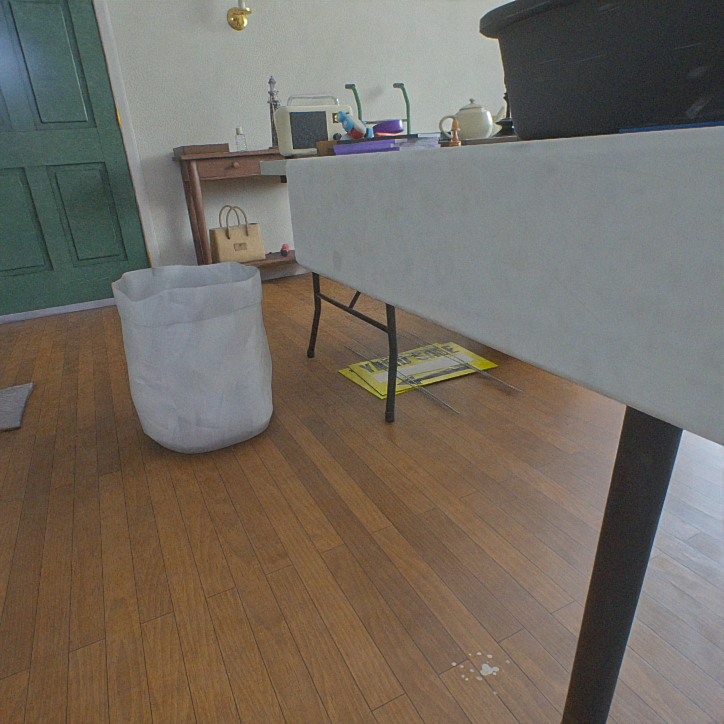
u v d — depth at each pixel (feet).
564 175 0.299
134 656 2.808
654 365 0.274
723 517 3.485
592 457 4.244
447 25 11.539
